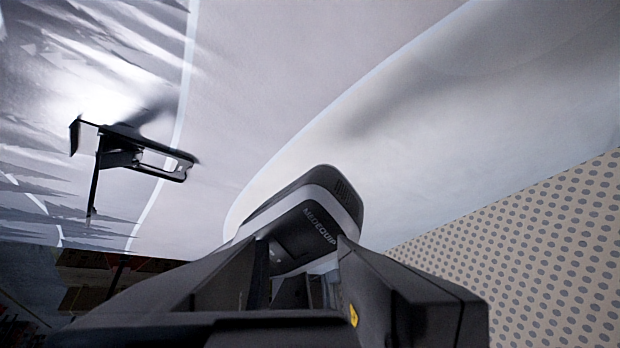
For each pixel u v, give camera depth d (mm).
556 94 280
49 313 4881
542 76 259
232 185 373
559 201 406
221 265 82
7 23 184
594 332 336
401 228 556
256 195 400
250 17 193
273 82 240
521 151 360
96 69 217
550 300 380
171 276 71
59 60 208
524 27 216
